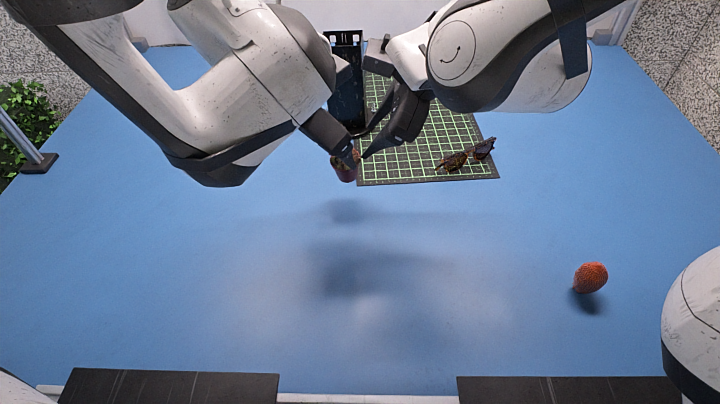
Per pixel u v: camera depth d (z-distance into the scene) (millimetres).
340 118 881
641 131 880
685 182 769
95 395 498
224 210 756
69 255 694
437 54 331
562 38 278
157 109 281
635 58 1374
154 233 723
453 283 634
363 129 890
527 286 626
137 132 934
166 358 565
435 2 1118
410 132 502
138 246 703
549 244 679
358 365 551
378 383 534
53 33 208
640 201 739
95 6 203
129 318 609
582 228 700
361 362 554
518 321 587
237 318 604
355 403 490
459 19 314
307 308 612
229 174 352
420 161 830
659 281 623
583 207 734
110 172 840
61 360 566
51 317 613
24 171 840
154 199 782
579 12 256
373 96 1000
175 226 733
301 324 595
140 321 605
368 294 626
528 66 306
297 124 368
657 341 558
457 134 887
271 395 494
